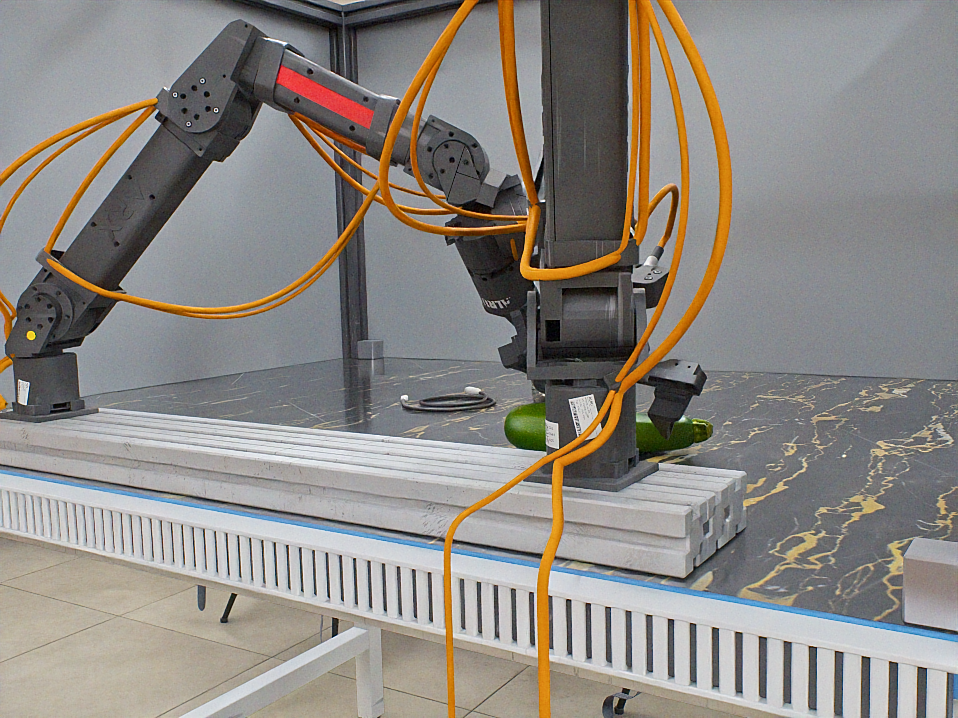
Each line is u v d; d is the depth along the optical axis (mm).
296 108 898
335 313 1912
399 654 2358
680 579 545
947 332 1351
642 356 610
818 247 1436
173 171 913
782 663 474
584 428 604
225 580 697
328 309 1893
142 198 918
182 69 1571
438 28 1773
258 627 2561
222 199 1653
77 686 2224
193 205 1599
